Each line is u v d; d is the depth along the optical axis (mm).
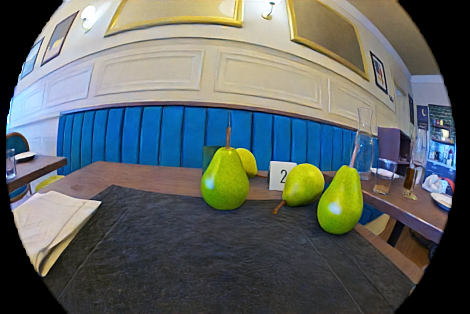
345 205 150
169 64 900
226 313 74
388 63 1270
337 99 1148
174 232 174
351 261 111
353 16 1037
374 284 62
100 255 96
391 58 1284
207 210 240
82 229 117
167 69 904
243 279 113
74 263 64
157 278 98
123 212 188
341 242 150
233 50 947
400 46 943
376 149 1208
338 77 1107
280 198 311
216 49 928
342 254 127
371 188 356
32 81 467
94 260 85
